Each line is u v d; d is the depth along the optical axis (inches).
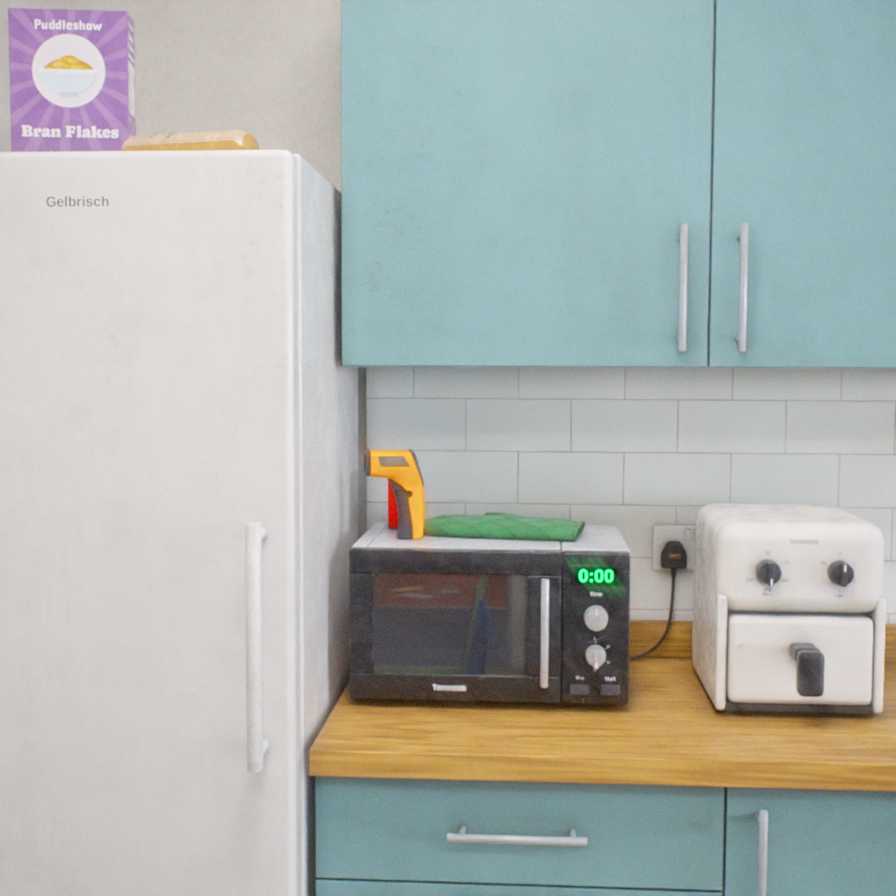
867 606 74.33
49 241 65.91
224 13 90.13
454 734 71.68
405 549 76.59
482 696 76.65
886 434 88.85
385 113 77.43
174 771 67.62
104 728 67.71
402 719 74.67
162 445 66.31
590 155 76.77
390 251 78.05
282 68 90.14
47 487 66.92
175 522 66.58
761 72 75.70
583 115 76.62
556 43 76.40
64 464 66.76
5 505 67.15
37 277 66.10
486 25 76.61
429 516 91.54
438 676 76.74
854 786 66.73
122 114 78.55
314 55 89.92
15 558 67.34
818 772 66.80
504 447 90.78
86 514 66.88
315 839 73.84
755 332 76.89
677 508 90.26
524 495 90.95
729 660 75.15
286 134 90.48
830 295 76.41
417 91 77.20
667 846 69.27
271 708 66.99
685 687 82.35
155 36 90.60
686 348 77.25
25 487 67.00
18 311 66.30
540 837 68.10
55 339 66.28
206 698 67.19
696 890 69.63
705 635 80.12
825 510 80.91
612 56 76.23
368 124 77.55
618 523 90.63
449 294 78.00
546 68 76.56
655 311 77.21
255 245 65.17
